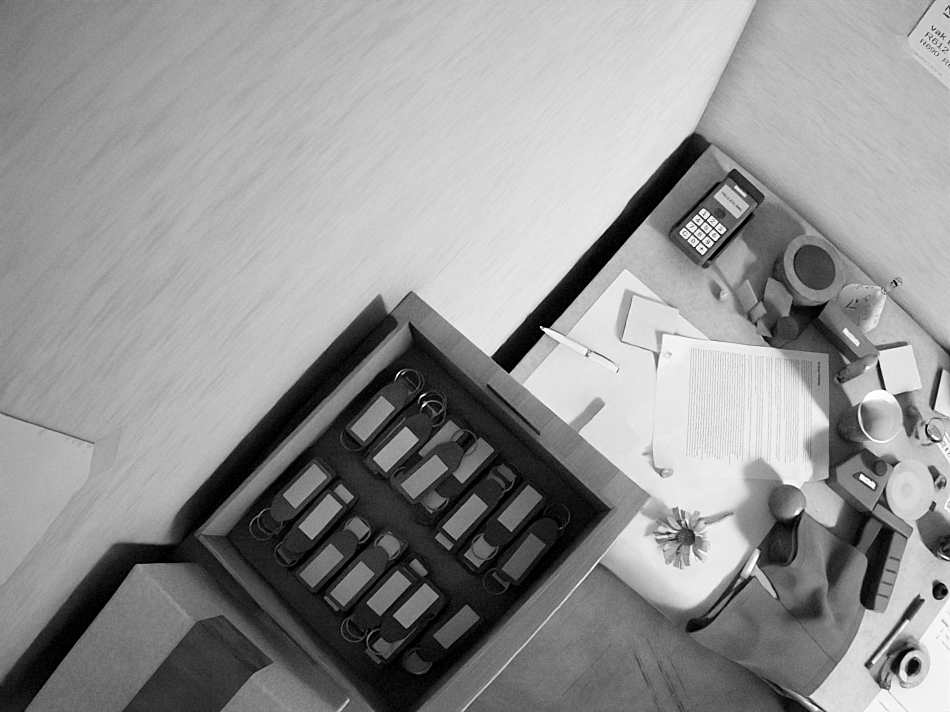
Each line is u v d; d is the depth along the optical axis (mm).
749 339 1155
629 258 1189
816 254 1129
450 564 554
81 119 204
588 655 1882
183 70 228
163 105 233
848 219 1129
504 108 491
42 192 211
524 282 976
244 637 474
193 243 309
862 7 778
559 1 430
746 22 959
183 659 426
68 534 385
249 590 495
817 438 1114
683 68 844
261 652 473
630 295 1173
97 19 181
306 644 489
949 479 1094
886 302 1169
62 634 472
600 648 1886
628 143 893
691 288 1176
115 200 246
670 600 1081
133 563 505
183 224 293
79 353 288
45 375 276
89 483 370
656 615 1904
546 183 717
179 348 361
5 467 287
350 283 493
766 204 1212
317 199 375
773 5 893
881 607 1011
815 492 1095
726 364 1144
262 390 495
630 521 564
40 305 246
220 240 326
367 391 586
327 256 434
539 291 1118
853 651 1031
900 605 1046
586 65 559
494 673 537
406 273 572
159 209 272
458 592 549
